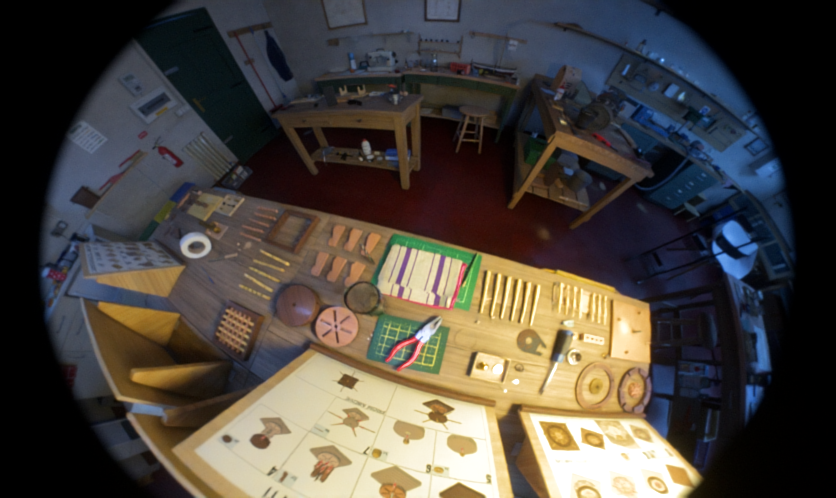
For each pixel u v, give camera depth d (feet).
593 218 5.118
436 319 1.431
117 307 0.766
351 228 1.849
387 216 5.069
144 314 1.016
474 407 1.087
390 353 1.325
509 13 2.838
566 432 0.855
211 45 2.701
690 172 3.545
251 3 2.511
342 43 4.768
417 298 1.517
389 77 5.137
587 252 4.572
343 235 1.815
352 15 3.632
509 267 1.657
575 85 3.555
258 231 1.842
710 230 4.938
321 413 0.783
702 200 4.433
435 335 1.413
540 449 0.733
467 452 0.716
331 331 1.408
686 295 2.442
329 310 1.447
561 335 1.336
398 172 5.849
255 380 1.208
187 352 1.243
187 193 2.335
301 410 0.756
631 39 2.029
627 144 2.663
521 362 1.305
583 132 2.636
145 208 3.480
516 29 3.248
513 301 1.523
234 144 5.806
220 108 4.474
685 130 3.212
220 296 1.529
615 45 2.412
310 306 1.410
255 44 3.877
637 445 0.630
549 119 2.923
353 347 1.378
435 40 4.299
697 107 2.344
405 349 1.368
